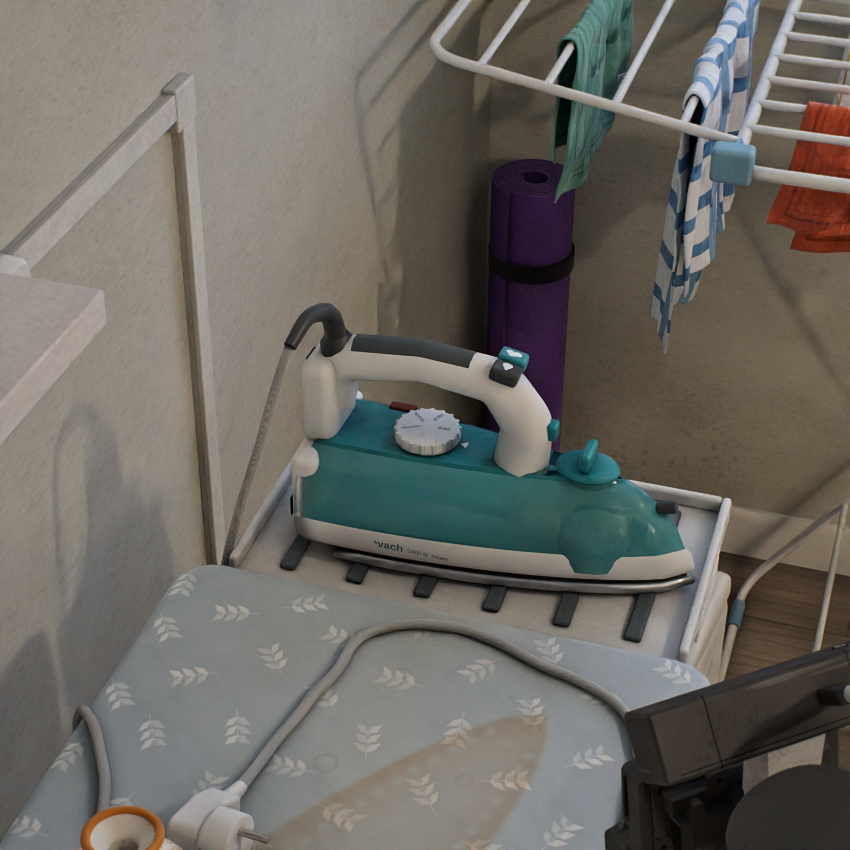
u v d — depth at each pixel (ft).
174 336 5.012
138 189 4.610
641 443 8.822
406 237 7.112
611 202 8.138
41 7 3.954
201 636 3.987
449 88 7.334
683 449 8.767
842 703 2.380
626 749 3.714
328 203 6.104
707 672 6.228
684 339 8.421
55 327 2.589
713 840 2.542
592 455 4.098
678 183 6.312
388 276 6.965
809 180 5.596
